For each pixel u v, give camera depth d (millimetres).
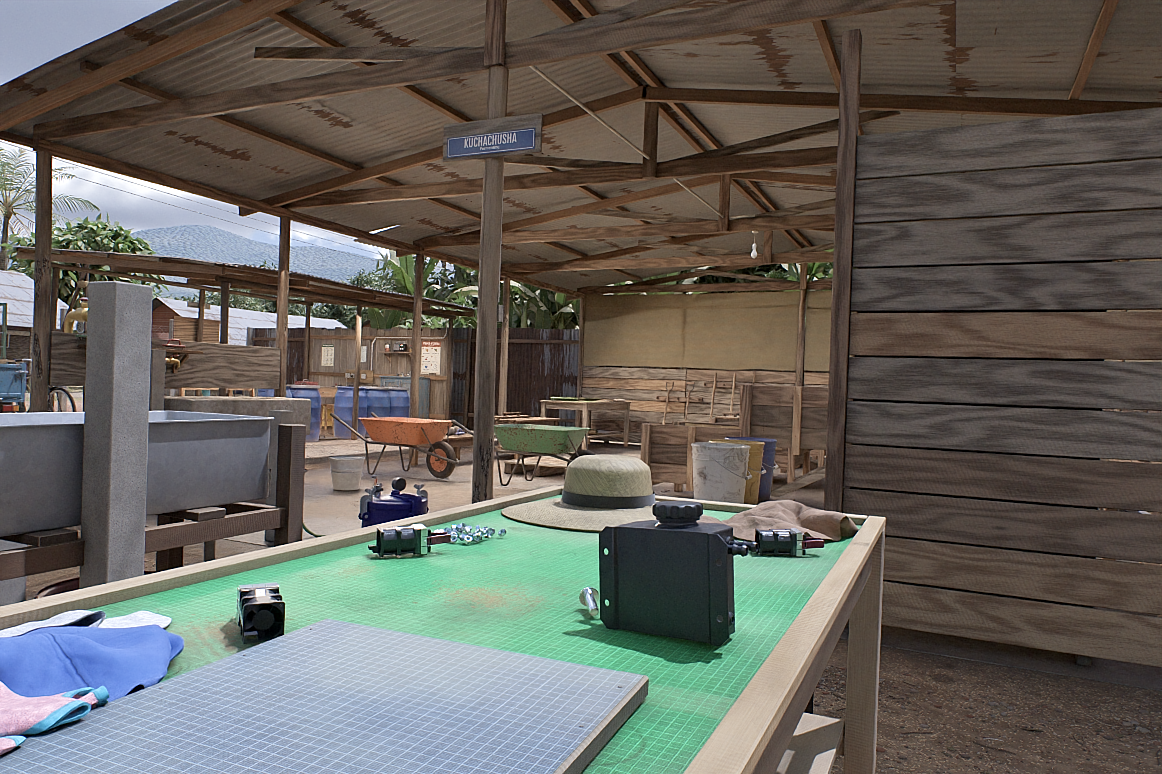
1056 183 2906
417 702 634
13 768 507
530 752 555
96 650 687
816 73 5071
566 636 884
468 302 22329
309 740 561
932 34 4225
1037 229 2930
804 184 7520
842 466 3192
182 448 2183
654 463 6571
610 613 912
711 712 686
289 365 16613
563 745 568
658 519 906
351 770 521
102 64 4798
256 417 2501
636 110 6273
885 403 3149
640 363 12953
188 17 4386
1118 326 2821
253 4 4185
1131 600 2800
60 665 674
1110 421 2830
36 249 5447
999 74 4570
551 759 546
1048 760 2127
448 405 14281
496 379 14473
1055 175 2907
